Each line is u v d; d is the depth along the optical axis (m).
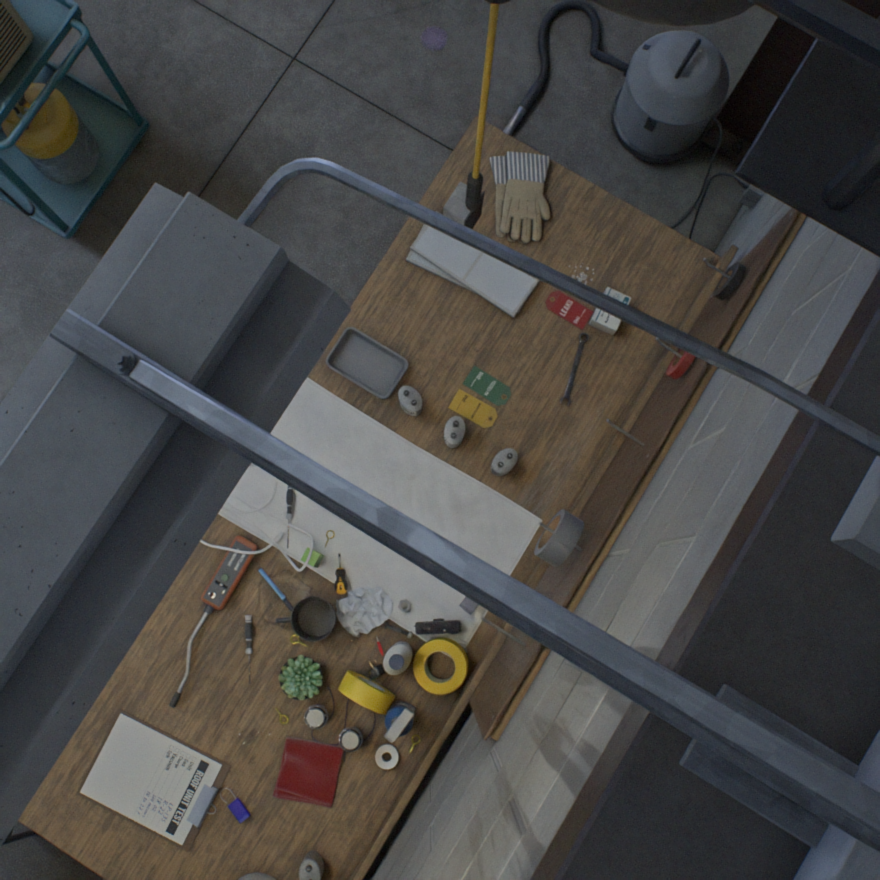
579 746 1.144
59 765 2.452
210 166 3.650
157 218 0.959
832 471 0.965
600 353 2.613
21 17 2.726
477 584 0.669
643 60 3.278
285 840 2.424
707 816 0.915
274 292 0.942
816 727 0.927
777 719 0.847
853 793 0.545
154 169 3.648
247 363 0.935
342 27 3.735
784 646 0.939
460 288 2.641
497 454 2.489
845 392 0.977
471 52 3.718
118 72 3.709
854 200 0.996
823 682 0.934
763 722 0.846
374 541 2.536
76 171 3.411
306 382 2.598
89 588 0.901
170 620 2.507
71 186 3.506
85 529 0.875
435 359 2.611
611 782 0.923
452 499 2.552
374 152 3.657
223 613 2.509
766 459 1.093
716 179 3.637
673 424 1.822
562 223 2.669
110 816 2.433
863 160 0.903
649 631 1.144
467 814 1.594
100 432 0.888
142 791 2.438
